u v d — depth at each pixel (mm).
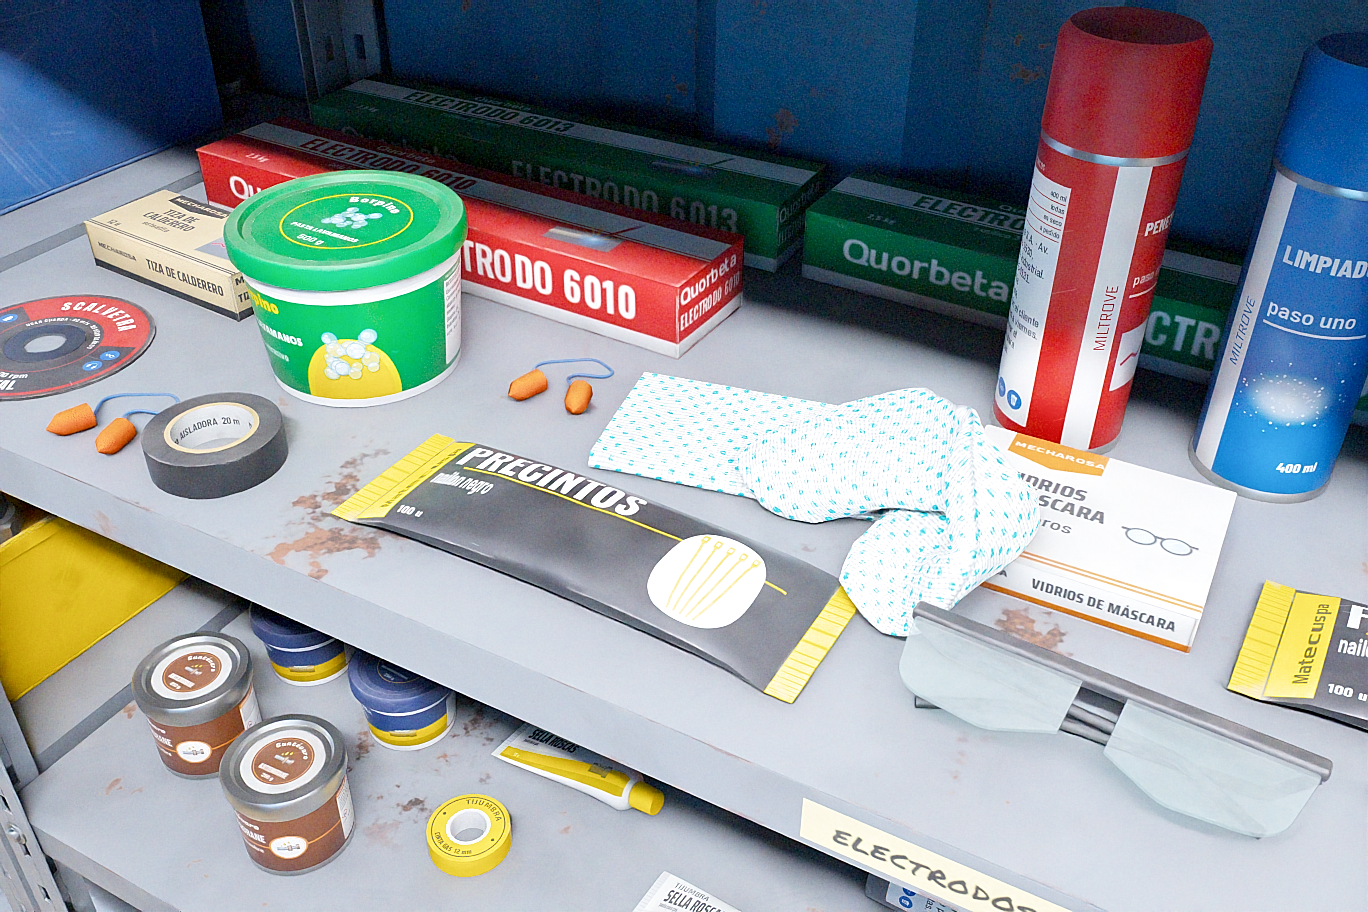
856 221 733
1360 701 464
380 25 998
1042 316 582
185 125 939
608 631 511
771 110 828
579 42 903
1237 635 513
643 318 688
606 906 820
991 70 781
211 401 616
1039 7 749
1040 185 561
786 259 788
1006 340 615
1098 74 515
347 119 880
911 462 533
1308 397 555
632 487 592
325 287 595
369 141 829
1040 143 559
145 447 583
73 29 839
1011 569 523
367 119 871
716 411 632
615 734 488
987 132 802
